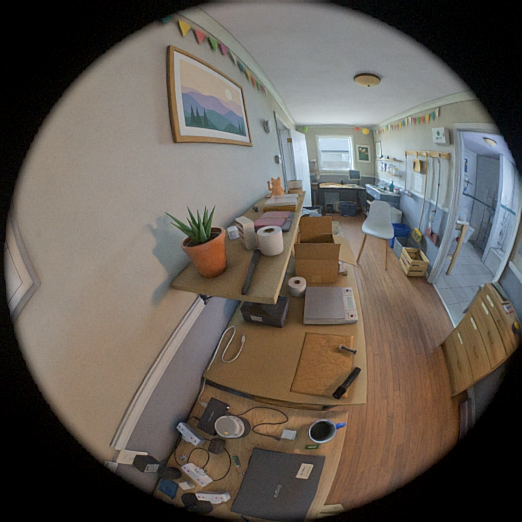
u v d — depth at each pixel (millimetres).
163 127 292
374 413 632
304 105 1782
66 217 118
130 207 269
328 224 982
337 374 438
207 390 466
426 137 999
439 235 1272
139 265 307
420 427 313
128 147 216
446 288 1307
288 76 895
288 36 292
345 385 375
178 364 394
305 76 881
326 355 513
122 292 257
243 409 401
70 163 92
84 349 132
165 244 388
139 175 273
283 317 654
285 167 2611
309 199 3530
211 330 588
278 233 422
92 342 157
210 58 304
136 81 126
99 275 202
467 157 1141
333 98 1399
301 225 1029
